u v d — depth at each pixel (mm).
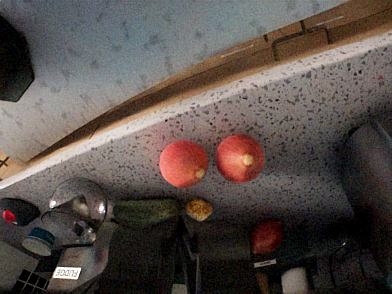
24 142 523
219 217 501
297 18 325
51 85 417
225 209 480
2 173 677
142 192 455
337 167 390
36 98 437
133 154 388
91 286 275
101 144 377
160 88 522
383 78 273
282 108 318
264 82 296
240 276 73
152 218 426
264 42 477
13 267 641
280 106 316
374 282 67
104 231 488
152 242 82
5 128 494
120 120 483
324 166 389
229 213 490
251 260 658
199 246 82
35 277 693
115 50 373
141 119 374
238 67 427
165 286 105
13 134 506
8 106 451
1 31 336
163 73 401
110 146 378
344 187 372
